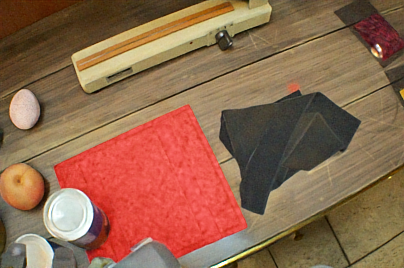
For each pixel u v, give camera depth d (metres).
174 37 0.744
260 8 0.771
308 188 0.702
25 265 0.413
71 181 0.698
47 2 0.801
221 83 0.772
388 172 0.713
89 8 0.836
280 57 0.794
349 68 0.789
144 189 0.695
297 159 0.710
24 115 0.689
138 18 0.825
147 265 0.466
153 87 0.768
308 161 0.712
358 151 0.727
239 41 0.806
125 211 0.681
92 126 0.739
